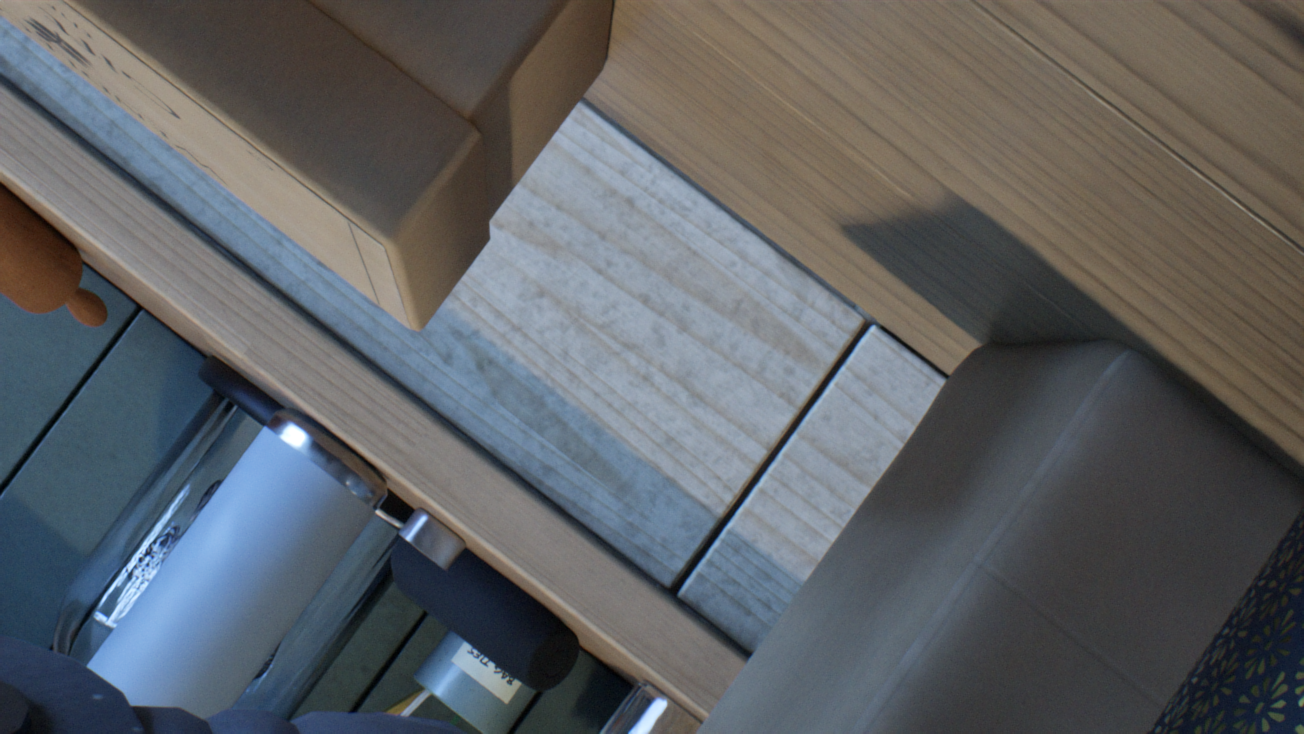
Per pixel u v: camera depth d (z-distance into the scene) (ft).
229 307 6.042
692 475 6.113
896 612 1.873
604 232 6.184
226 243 6.160
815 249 2.271
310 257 6.160
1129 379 1.841
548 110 2.047
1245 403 1.780
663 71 2.085
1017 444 1.887
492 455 6.128
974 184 1.766
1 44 6.210
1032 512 1.829
